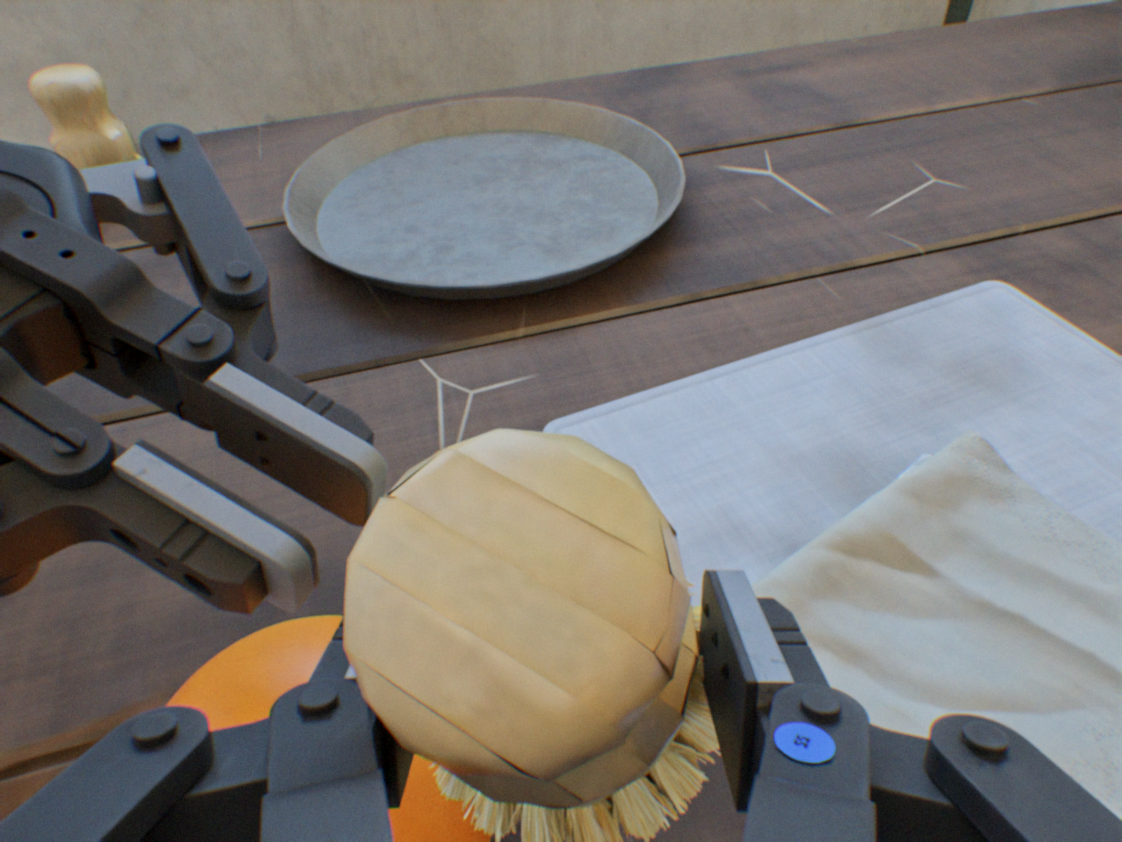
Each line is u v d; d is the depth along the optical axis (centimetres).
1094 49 68.4
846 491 32.2
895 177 52.5
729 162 54.9
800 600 26.3
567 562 8.8
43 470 13.2
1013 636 26.2
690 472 33.3
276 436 15.1
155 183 17.9
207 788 9.4
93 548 31.6
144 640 28.4
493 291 41.7
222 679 20.1
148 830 8.7
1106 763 23.1
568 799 11.1
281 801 7.9
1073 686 24.9
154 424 36.9
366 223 49.5
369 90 96.2
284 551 13.4
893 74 65.6
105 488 13.8
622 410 36.2
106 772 9.0
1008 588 27.6
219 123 93.7
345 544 31.3
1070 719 24.1
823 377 37.5
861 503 31.7
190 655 27.9
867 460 33.5
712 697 13.5
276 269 46.7
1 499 13.3
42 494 13.5
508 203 50.8
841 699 10.3
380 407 37.2
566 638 8.4
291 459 15.5
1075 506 31.3
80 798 8.6
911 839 9.5
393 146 57.1
